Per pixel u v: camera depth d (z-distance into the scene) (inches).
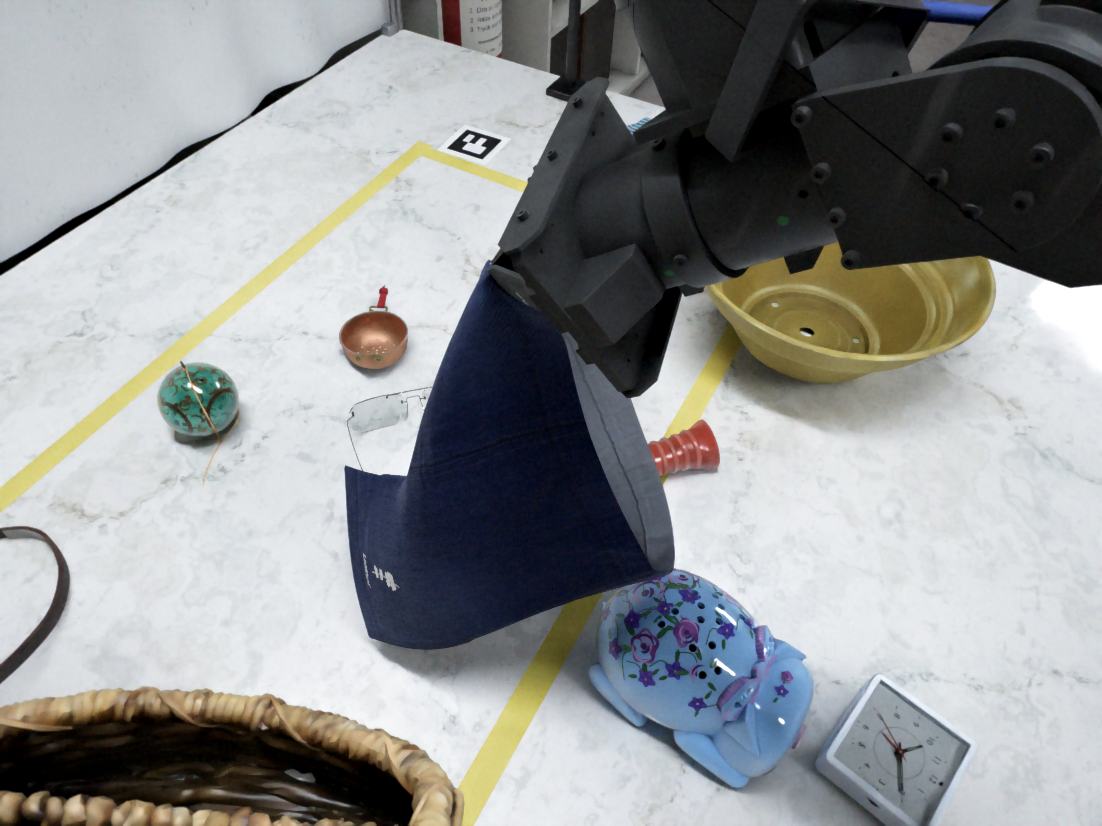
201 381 30.11
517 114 49.16
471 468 18.26
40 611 26.87
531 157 46.09
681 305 38.20
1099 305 39.37
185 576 27.92
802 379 34.24
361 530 23.96
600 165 13.39
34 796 17.63
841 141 9.12
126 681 25.44
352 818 22.36
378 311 35.24
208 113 45.39
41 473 30.50
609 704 25.55
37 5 34.97
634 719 24.63
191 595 27.46
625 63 111.14
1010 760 24.88
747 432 33.18
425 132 47.42
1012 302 39.27
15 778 21.61
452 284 38.57
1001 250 8.69
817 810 23.72
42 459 30.93
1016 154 8.03
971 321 30.91
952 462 32.55
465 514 19.27
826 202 9.70
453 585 21.13
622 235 12.10
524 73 52.61
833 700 25.91
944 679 26.51
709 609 23.50
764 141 10.28
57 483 30.24
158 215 41.22
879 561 29.38
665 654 22.78
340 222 41.41
